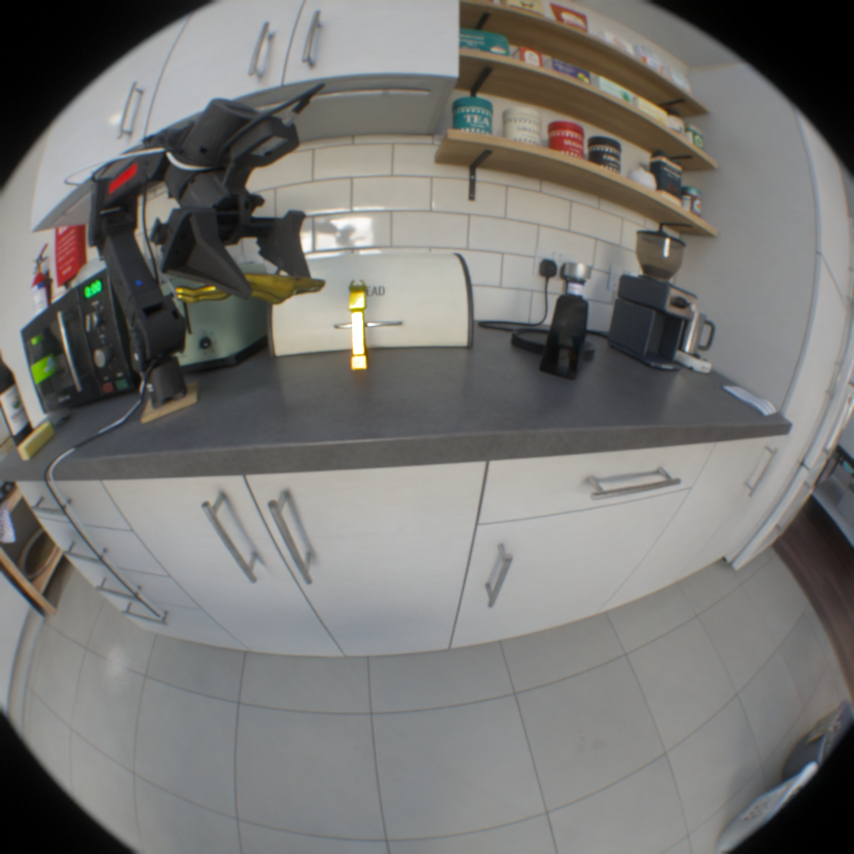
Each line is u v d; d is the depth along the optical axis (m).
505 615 0.657
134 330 0.242
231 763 0.429
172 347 0.303
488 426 0.299
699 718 0.482
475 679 0.787
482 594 0.565
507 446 0.303
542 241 0.686
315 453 0.276
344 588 0.488
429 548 0.446
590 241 0.687
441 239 0.666
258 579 0.451
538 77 0.284
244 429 0.285
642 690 0.660
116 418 0.315
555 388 0.395
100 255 0.201
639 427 0.317
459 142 0.403
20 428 0.229
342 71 0.198
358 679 0.774
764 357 0.478
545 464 0.380
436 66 0.210
